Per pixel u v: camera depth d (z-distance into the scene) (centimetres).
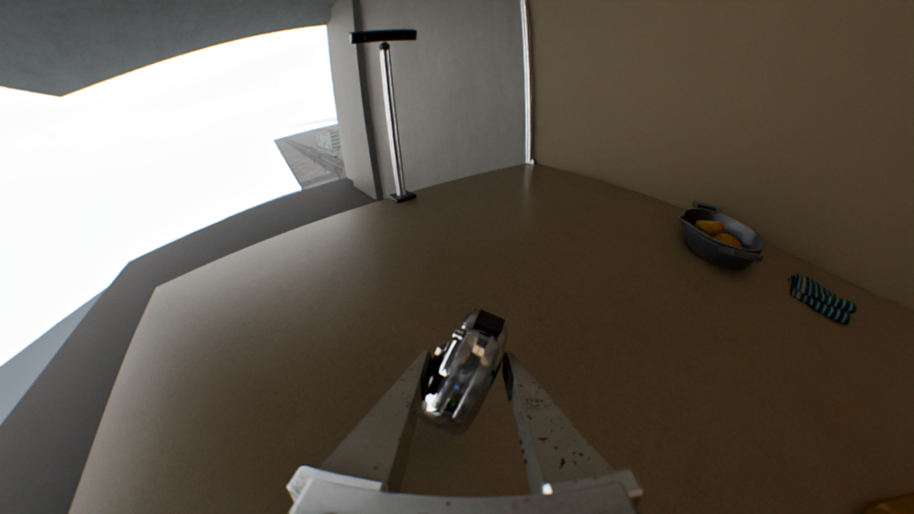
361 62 243.9
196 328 36.6
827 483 9.7
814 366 19.5
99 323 144.2
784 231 42.6
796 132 33.3
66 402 75.6
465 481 20.0
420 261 50.6
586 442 8.8
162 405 23.2
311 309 40.7
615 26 58.7
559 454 8.4
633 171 76.1
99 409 79.4
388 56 59.5
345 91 298.4
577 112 83.6
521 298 40.3
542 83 89.1
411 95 199.0
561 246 52.0
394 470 8.3
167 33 151.1
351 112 302.3
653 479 16.9
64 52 85.7
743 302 32.9
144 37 135.1
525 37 83.2
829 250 33.3
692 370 25.5
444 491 19.2
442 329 36.2
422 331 36.1
